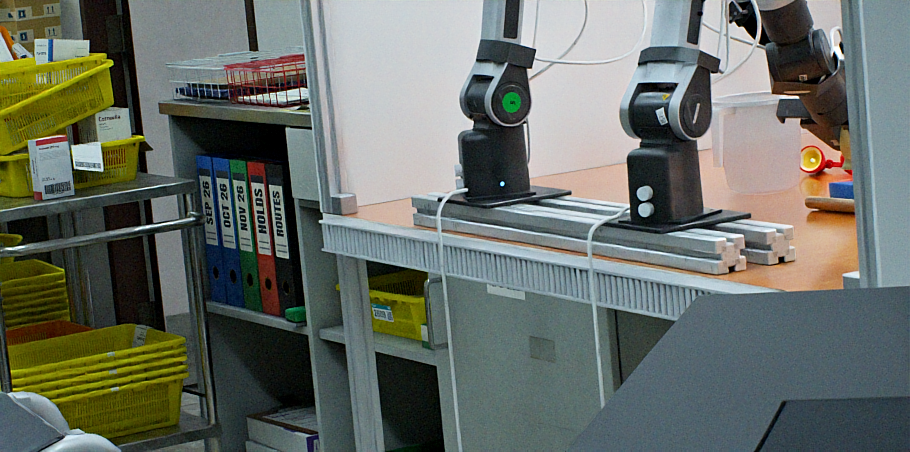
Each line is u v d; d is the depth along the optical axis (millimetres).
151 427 5157
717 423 1752
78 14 6670
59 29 6711
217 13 6764
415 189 3684
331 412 4987
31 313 5845
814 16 4011
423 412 5097
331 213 3589
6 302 5818
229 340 5473
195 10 6729
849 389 1819
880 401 1773
